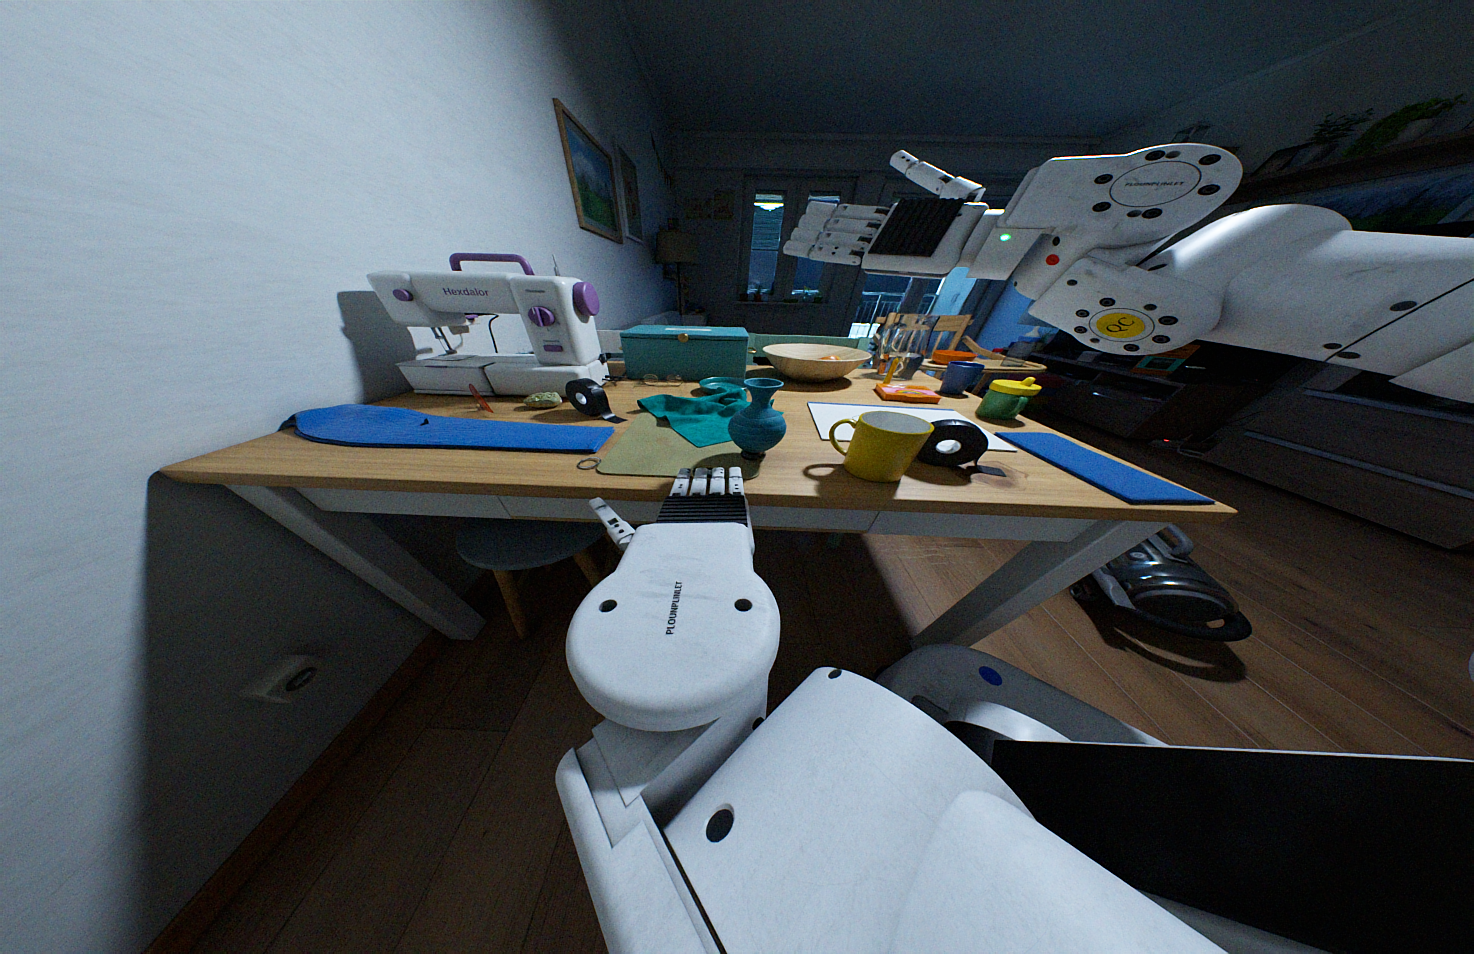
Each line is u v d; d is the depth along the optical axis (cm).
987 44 182.4
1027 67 199.6
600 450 46.8
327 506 48.9
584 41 134.6
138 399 38.4
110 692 37.8
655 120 245.7
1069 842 23.3
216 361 44.0
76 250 34.2
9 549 31.9
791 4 160.5
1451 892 13.1
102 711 37.4
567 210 130.0
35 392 32.7
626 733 10.0
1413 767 15.7
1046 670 79.9
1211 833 18.8
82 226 34.4
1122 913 6.2
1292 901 15.5
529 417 57.9
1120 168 21.9
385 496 46.7
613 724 10.2
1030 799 27.2
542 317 57.3
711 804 8.9
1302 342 19.6
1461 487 119.4
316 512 49.2
